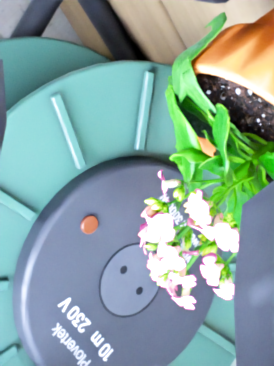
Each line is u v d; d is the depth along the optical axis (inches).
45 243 20.56
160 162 21.96
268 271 5.81
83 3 26.54
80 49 25.57
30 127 20.20
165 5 24.71
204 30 24.21
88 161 21.28
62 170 20.93
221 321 24.98
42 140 20.45
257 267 5.92
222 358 25.33
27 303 20.68
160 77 21.88
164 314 23.09
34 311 20.83
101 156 21.45
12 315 21.09
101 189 21.08
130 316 22.45
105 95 21.11
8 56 24.38
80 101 20.77
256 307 5.84
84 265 21.32
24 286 20.59
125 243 21.85
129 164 21.41
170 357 23.55
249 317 5.88
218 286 24.61
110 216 21.41
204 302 23.78
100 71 20.88
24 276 20.57
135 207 21.77
